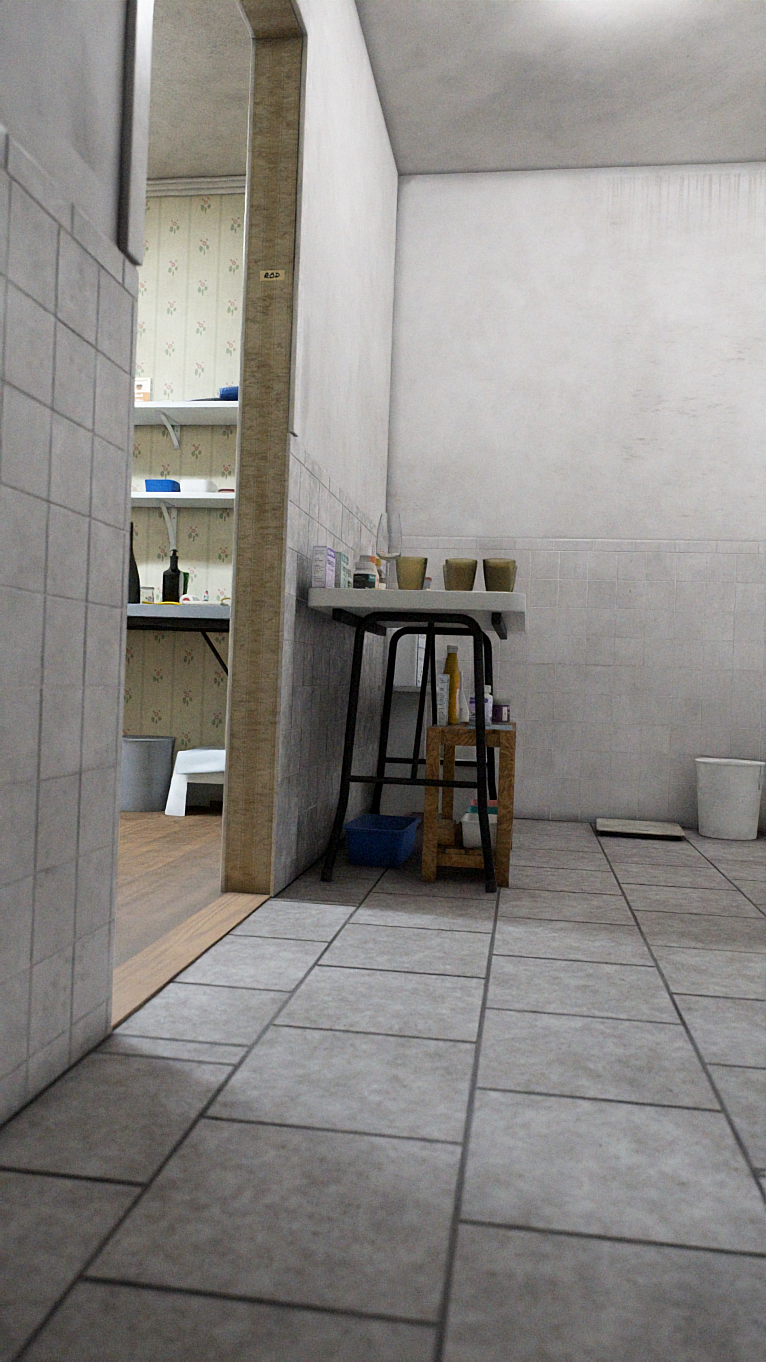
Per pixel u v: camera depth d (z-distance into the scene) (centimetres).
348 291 295.5
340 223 280.2
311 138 241.9
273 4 218.2
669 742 370.3
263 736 228.3
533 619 378.0
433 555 383.8
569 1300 82.0
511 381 381.0
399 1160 104.8
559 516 377.8
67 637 120.9
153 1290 81.6
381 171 347.6
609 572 374.0
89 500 125.6
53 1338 75.0
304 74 228.8
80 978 127.9
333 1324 77.8
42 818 116.2
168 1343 74.9
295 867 248.7
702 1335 78.1
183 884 237.5
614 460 375.1
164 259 400.7
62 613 119.4
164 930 194.5
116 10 130.5
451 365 384.4
